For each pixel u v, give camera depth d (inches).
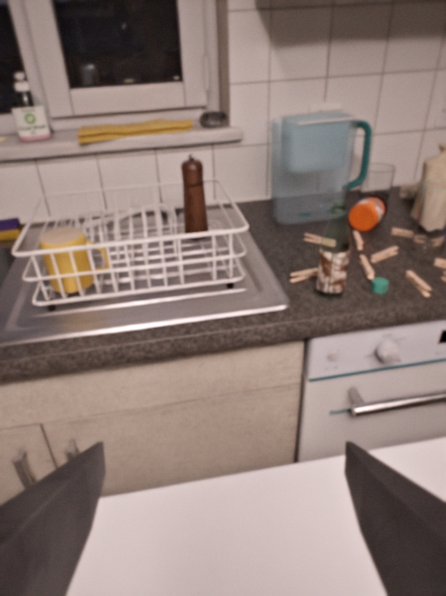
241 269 32.17
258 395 32.94
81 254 29.81
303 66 41.53
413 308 28.81
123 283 33.31
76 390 29.77
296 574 18.76
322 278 29.08
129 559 19.63
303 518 20.88
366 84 43.35
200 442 34.65
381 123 45.67
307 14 39.31
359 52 41.69
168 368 30.09
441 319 31.01
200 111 46.95
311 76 42.11
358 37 40.99
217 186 46.32
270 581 18.58
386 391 34.41
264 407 33.75
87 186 44.08
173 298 30.96
